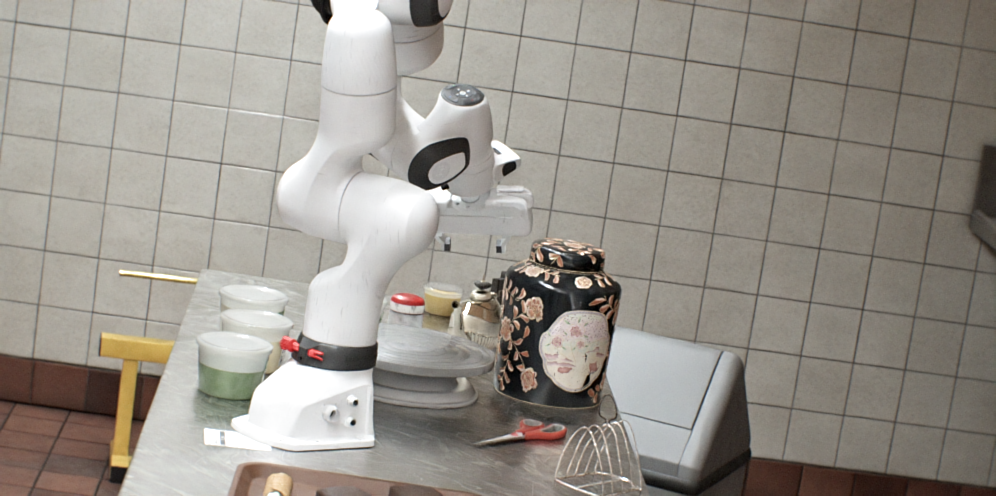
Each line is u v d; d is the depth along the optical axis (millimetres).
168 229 6712
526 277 3936
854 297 6823
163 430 3480
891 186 6767
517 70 6665
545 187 6730
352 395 3545
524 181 6724
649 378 4808
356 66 3415
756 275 6800
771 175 6747
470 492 3332
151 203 6696
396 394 3828
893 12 6673
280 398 3508
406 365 3792
